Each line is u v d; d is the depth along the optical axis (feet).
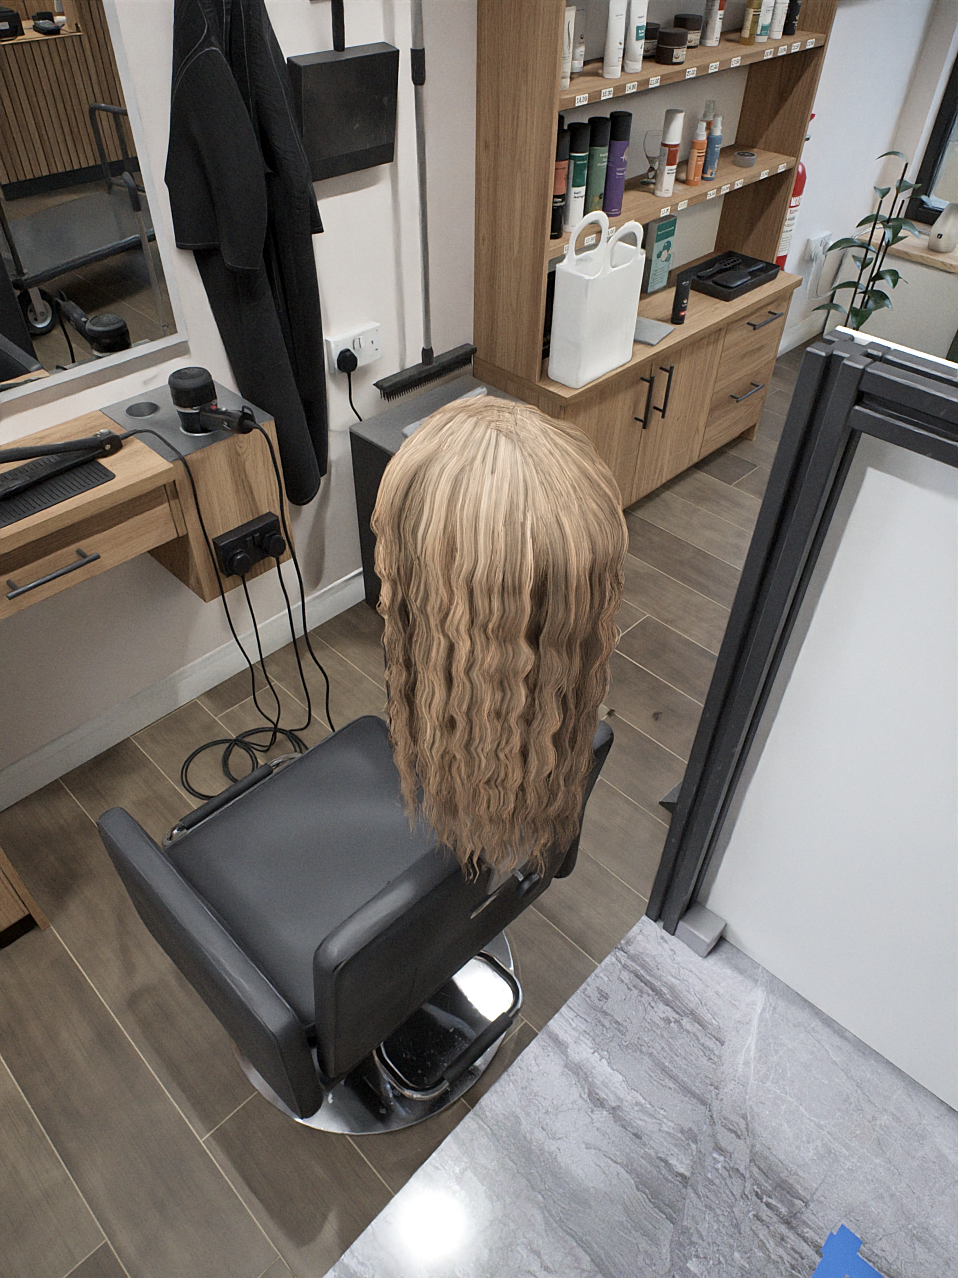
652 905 3.295
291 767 5.285
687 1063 2.976
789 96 8.745
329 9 5.573
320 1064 4.037
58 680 6.663
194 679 7.602
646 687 7.873
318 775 5.217
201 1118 5.245
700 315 8.821
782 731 2.568
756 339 9.670
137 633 6.976
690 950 3.272
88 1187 4.977
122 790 6.985
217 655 7.683
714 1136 2.812
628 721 7.576
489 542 2.133
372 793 5.104
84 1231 4.824
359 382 7.317
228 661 7.789
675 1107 2.874
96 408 5.797
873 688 2.269
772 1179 2.726
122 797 6.936
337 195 6.285
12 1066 5.449
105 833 4.216
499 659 2.347
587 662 2.449
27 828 6.716
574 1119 2.844
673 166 7.843
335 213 6.347
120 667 7.025
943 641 2.065
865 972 2.845
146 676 7.267
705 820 2.816
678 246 9.575
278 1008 3.570
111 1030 5.616
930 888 2.474
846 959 2.879
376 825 4.966
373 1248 2.583
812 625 2.304
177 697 7.565
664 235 8.873
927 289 11.832
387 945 3.210
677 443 9.570
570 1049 3.005
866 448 1.960
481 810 2.816
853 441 1.926
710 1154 2.774
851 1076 2.951
